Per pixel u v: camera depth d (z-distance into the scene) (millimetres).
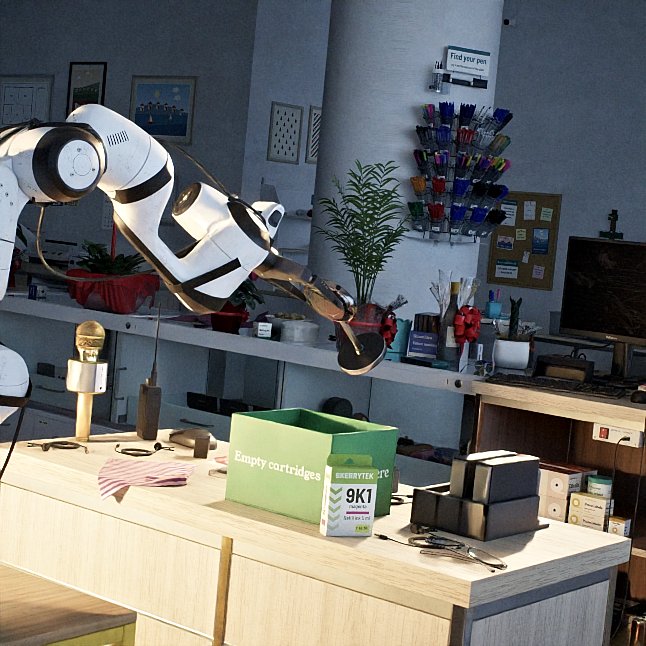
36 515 2594
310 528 2207
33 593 2060
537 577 2114
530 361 8723
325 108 7183
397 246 6922
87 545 2504
